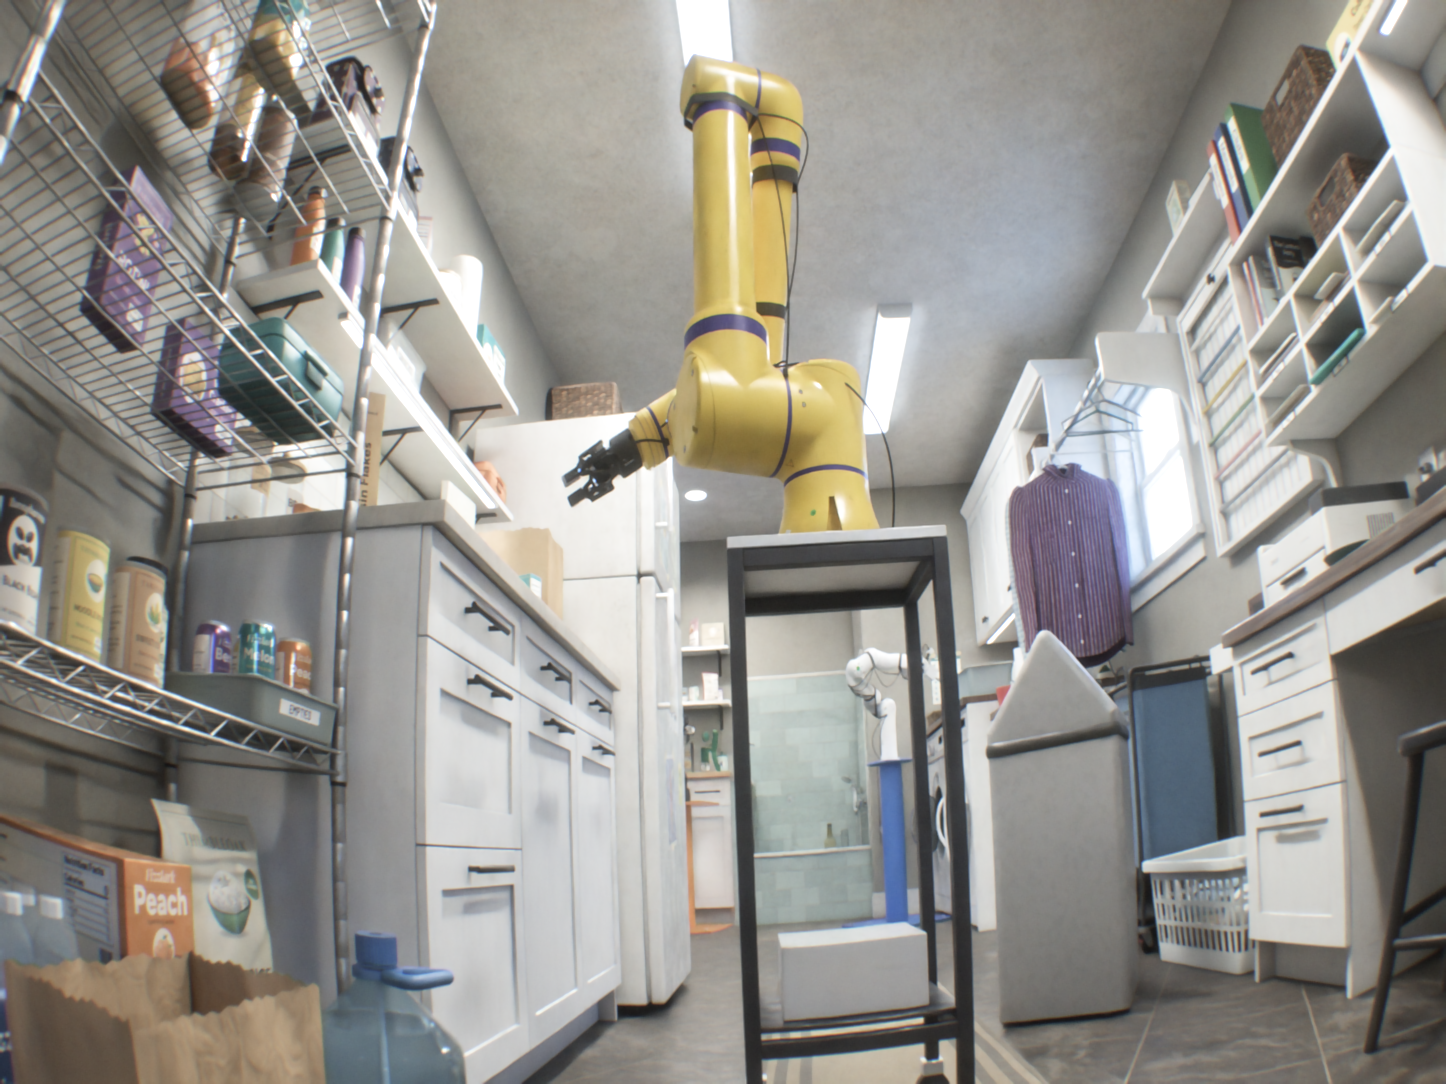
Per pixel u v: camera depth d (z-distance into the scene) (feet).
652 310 12.976
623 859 8.598
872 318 13.536
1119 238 11.589
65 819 2.895
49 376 2.969
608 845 8.241
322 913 3.774
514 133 9.288
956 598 19.370
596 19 7.958
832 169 10.356
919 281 12.641
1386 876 4.349
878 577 5.070
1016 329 13.932
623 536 9.463
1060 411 13.207
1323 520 5.275
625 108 9.170
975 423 17.168
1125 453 12.610
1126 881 6.182
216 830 3.199
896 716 18.768
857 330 13.844
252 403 3.624
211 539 4.300
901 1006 4.007
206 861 3.003
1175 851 8.510
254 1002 1.727
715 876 18.927
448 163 9.164
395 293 7.202
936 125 9.655
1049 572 11.685
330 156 5.479
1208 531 9.536
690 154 9.968
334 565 4.244
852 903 18.093
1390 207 4.416
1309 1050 3.637
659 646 9.485
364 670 4.095
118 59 3.035
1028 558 11.732
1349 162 5.054
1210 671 9.078
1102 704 6.567
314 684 4.082
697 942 15.211
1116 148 9.856
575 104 9.016
